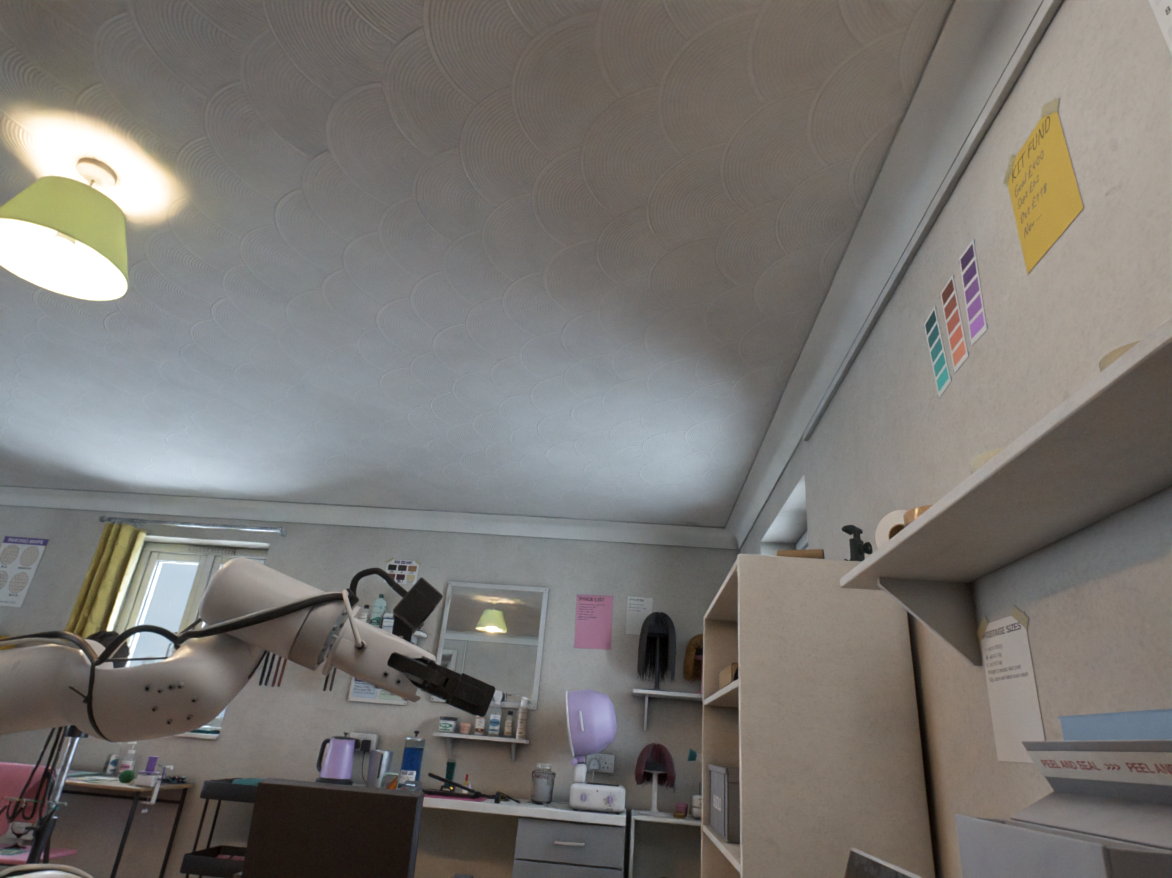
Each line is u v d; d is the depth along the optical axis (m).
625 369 2.431
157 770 3.770
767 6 1.214
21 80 1.490
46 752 3.841
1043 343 1.039
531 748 3.705
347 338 2.386
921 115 1.378
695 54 1.309
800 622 1.479
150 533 4.329
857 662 1.441
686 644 3.875
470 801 3.233
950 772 1.275
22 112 1.572
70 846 3.645
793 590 1.507
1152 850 0.498
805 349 2.204
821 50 1.281
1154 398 0.603
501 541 4.177
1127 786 0.590
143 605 4.350
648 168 1.577
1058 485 0.797
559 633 3.939
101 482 4.187
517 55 1.342
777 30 1.253
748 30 1.257
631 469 3.306
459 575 4.108
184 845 3.615
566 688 3.818
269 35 1.345
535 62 1.352
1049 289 1.029
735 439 2.897
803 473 2.555
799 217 1.681
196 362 2.641
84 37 1.381
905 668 1.430
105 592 4.037
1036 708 1.011
